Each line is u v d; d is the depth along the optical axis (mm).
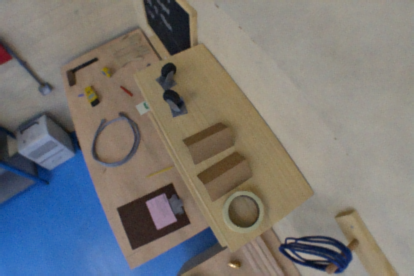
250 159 598
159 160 1194
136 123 1279
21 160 1889
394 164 341
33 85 1506
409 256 330
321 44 416
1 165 1397
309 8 425
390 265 377
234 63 641
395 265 369
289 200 555
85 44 1520
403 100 333
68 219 1884
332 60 405
